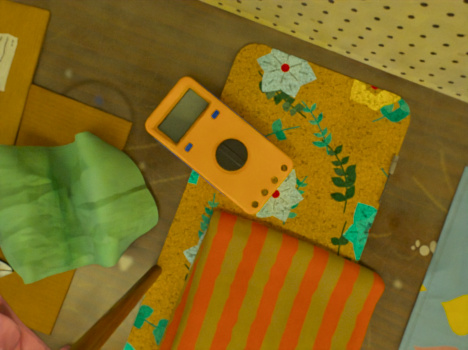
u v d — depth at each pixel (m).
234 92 0.519
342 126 0.516
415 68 0.479
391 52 0.463
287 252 0.492
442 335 0.509
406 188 0.517
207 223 0.513
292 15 0.466
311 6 0.430
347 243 0.511
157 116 0.479
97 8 0.527
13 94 0.516
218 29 0.526
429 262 0.514
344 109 0.517
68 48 0.526
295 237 0.512
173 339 0.501
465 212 0.514
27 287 0.512
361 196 0.513
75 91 0.524
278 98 0.518
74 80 0.524
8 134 0.514
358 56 0.506
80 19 0.527
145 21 0.526
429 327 0.510
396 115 0.516
